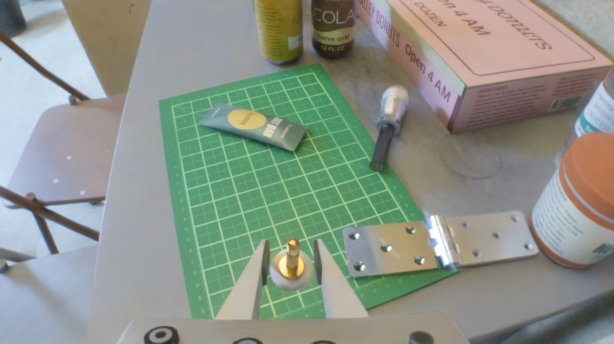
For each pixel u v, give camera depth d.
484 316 0.303
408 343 0.084
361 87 0.511
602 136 0.298
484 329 0.296
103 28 1.022
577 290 0.314
